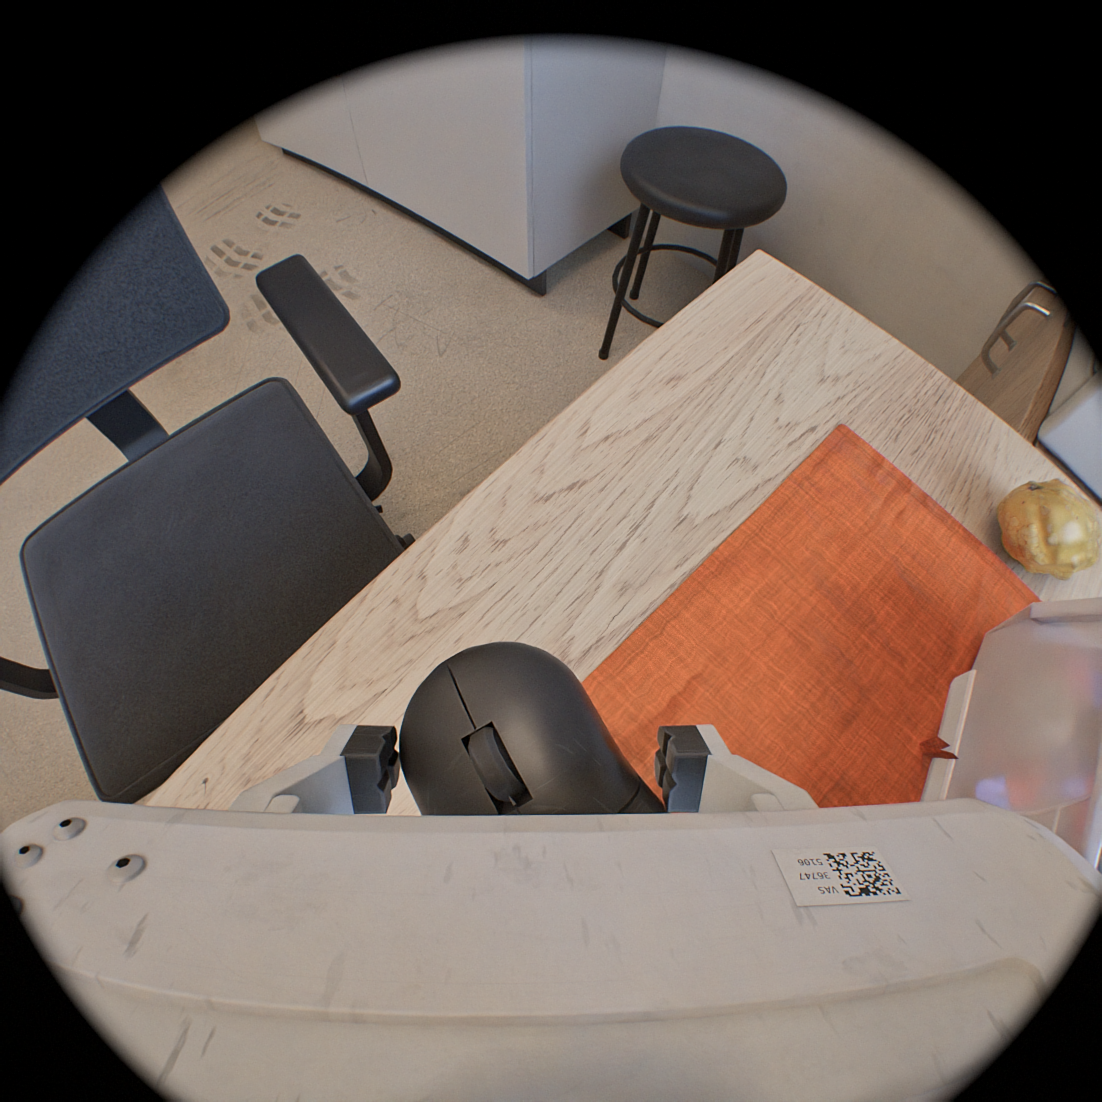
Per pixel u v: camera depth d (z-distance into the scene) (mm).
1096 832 164
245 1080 50
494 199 1102
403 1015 59
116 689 567
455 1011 59
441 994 61
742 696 302
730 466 347
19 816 937
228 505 634
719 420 358
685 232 1333
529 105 856
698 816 94
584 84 891
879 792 288
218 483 644
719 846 86
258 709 294
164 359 591
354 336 460
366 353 454
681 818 94
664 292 1368
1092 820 169
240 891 73
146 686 570
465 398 1246
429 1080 53
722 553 327
